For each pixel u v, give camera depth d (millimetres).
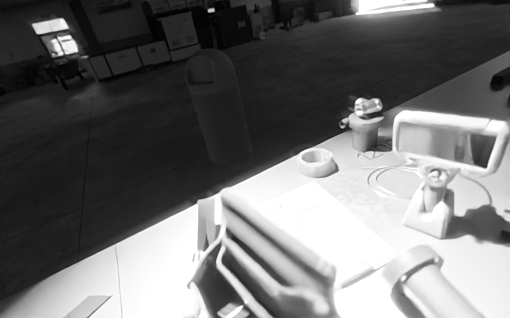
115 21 13968
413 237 551
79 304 561
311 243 583
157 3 9642
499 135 395
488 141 411
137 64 9634
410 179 708
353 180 750
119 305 546
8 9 11867
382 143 889
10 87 12856
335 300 207
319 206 679
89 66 8941
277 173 855
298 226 633
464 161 454
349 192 709
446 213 521
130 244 698
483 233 528
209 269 391
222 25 10640
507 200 587
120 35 14302
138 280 591
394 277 409
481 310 414
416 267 400
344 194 705
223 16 10532
